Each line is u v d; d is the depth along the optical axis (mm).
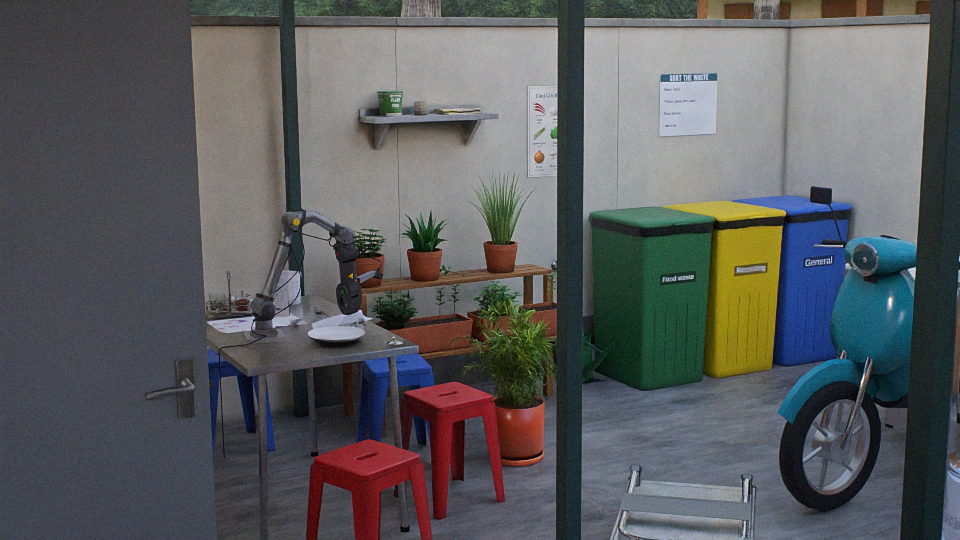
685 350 6511
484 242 6242
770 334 6788
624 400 6264
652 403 6207
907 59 6502
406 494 4958
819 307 6934
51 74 2649
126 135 2760
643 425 5845
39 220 2680
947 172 2319
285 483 5096
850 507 4779
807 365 6928
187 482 2968
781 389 6444
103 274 2777
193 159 2856
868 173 6827
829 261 6905
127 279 2810
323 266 6077
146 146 2789
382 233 6205
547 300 6249
